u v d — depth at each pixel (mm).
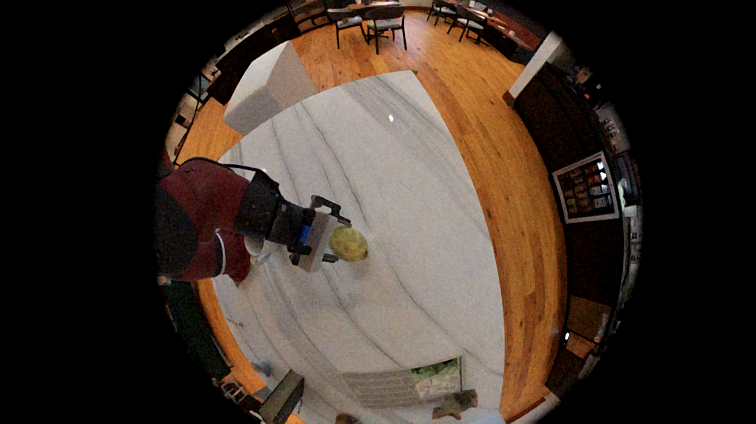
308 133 404
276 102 551
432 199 384
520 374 1052
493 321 355
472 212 381
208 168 96
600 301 544
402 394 331
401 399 327
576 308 899
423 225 379
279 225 195
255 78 433
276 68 468
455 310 360
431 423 302
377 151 395
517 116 1339
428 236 377
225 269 282
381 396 329
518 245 1215
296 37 1639
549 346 1078
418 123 403
